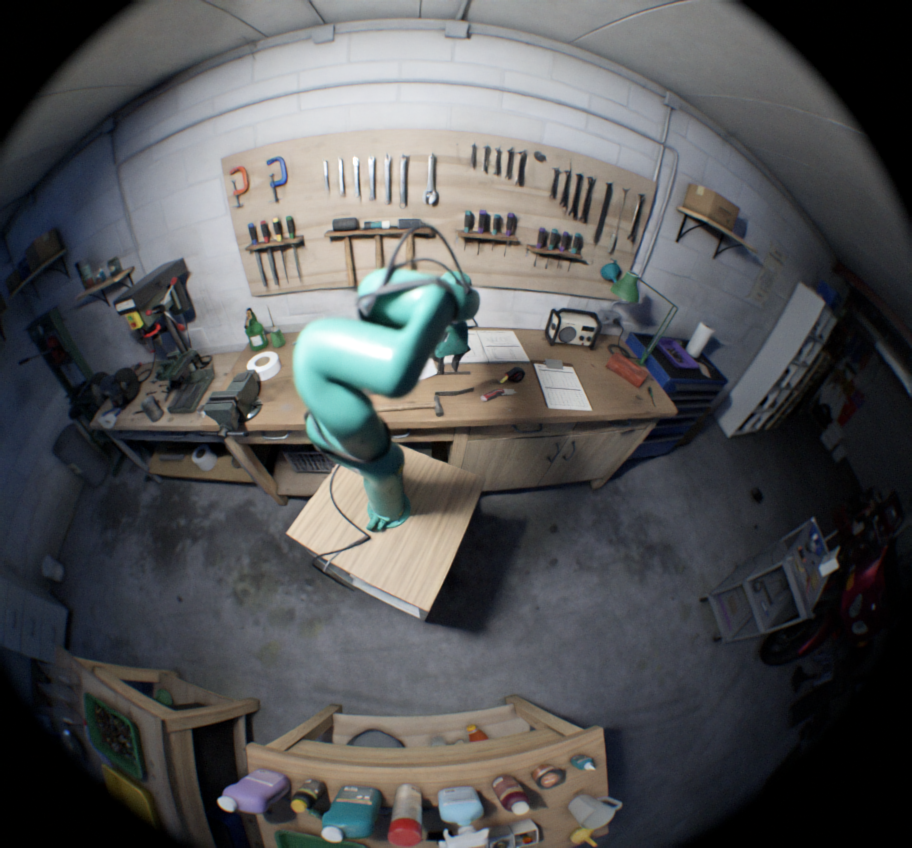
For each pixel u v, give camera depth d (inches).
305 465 67.14
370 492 25.21
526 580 57.23
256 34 12.76
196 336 54.84
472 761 14.81
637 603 50.81
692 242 44.93
